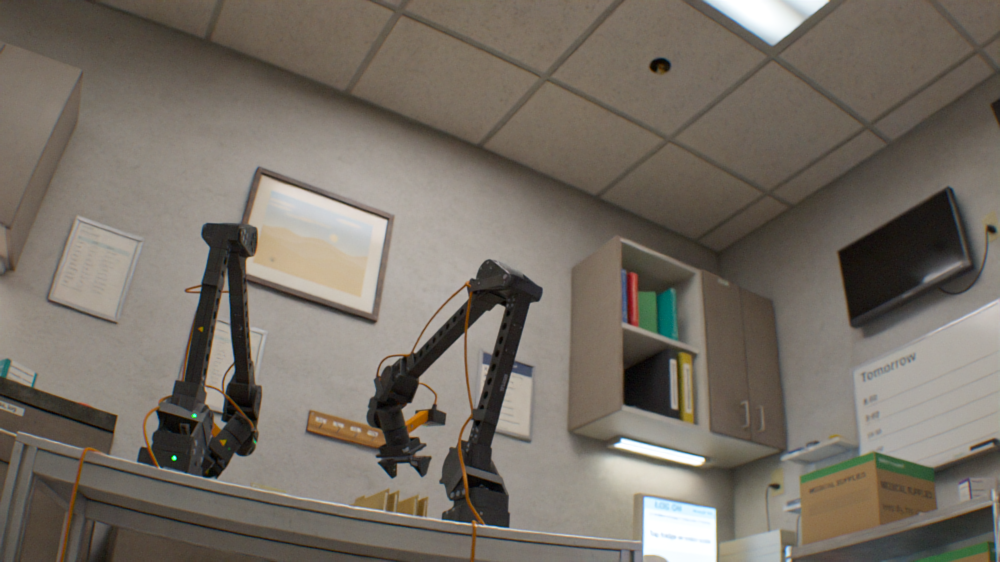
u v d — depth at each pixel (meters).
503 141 3.162
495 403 1.417
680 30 2.544
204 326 1.331
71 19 2.445
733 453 3.016
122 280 2.205
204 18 2.608
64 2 2.453
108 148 2.349
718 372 2.933
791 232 3.360
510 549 1.114
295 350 2.434
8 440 1.347
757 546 2.682
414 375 1.735
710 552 2.694
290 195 2.653
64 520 1.242
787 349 3.172
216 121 2.618
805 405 2.977
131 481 0.993
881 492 1.972
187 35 2.690
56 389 1.965
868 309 2.726
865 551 2.065
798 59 2.588
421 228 2.898
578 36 2.620
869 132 2.874
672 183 3.316
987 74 2.469
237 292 1.535
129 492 0.985
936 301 2.523
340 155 2.842
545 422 2.824
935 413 2.374
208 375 2.239
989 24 2.256
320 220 2.677
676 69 2.714
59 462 0.968
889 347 2.671
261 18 2.611
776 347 3.201
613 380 2.698
